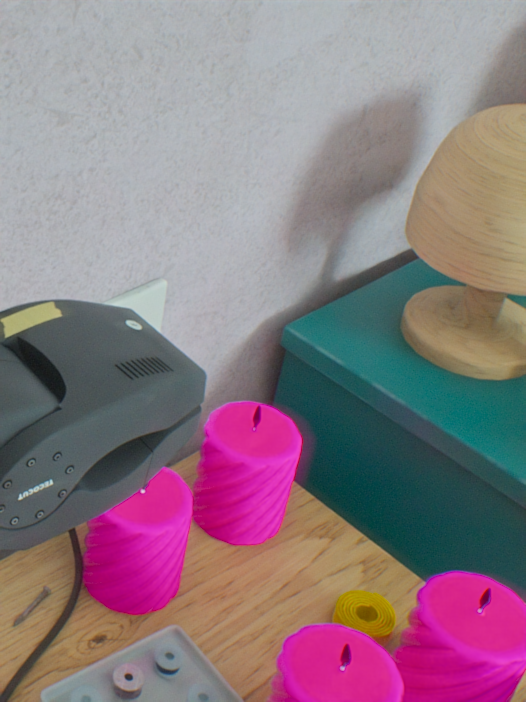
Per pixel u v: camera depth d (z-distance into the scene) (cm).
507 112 75.3
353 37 74.4
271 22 68.1
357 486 87.3
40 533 43.7
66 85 59.9
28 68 57.5
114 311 48.5
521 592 77.0
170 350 46.7
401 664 67.0
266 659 71.6
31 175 62.0
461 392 79.6
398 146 86.1
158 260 74.1
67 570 77.5
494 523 76.8
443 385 80.2
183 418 46.8
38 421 41.2
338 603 73.6
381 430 82.9
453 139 75.2
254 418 76.3
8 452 40.7
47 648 72.0
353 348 83.8
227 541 79.8
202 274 78.4
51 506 43.1
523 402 78.7
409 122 85.2
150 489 72.1
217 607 75.0
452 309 84.7
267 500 77.0
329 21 71.8
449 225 73.7
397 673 60.4
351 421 85.2
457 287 88.1
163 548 70.4
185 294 78.4
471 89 88.6
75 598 74.7
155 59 63.3
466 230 72.7
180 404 45.2
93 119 62.7
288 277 86.3
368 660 61.1
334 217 85.8
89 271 70.0
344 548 79.8
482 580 66.0
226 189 74.6
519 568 76.4
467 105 89.6
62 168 63.3
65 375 43.2
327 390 86.3
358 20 73.7
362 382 81.1
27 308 47.0
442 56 83.0
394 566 78.4
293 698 59.6
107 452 43.1
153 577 72.2
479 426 76.5
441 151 75.8
